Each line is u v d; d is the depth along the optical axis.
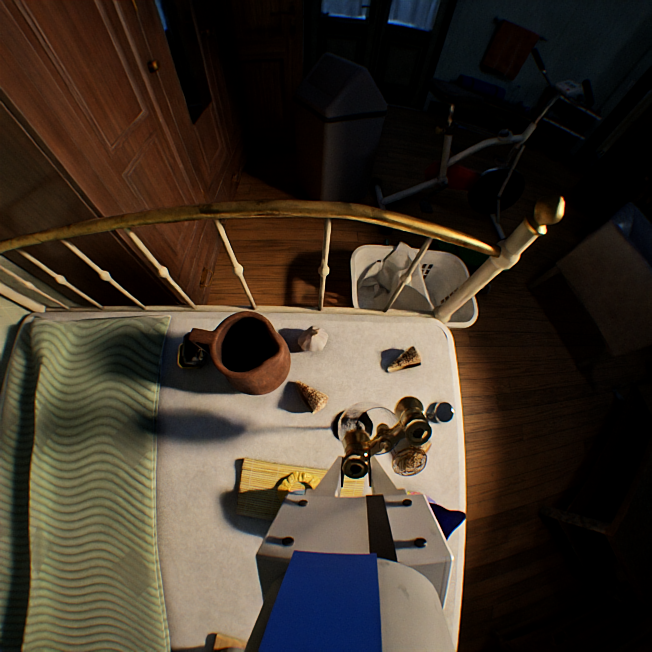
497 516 0.933
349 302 1.296
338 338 0.560
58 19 0.171
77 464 0.390
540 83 1.615
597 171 1.411
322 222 1.480
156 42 0.402
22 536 0.297
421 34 1.482
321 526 0.115
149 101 0.473
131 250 0.558
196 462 0.447
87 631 0.248
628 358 1.295
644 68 1.016
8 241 0.298
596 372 1.236
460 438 0.496
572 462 1.023
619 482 0.825
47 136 0.240
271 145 1.685
